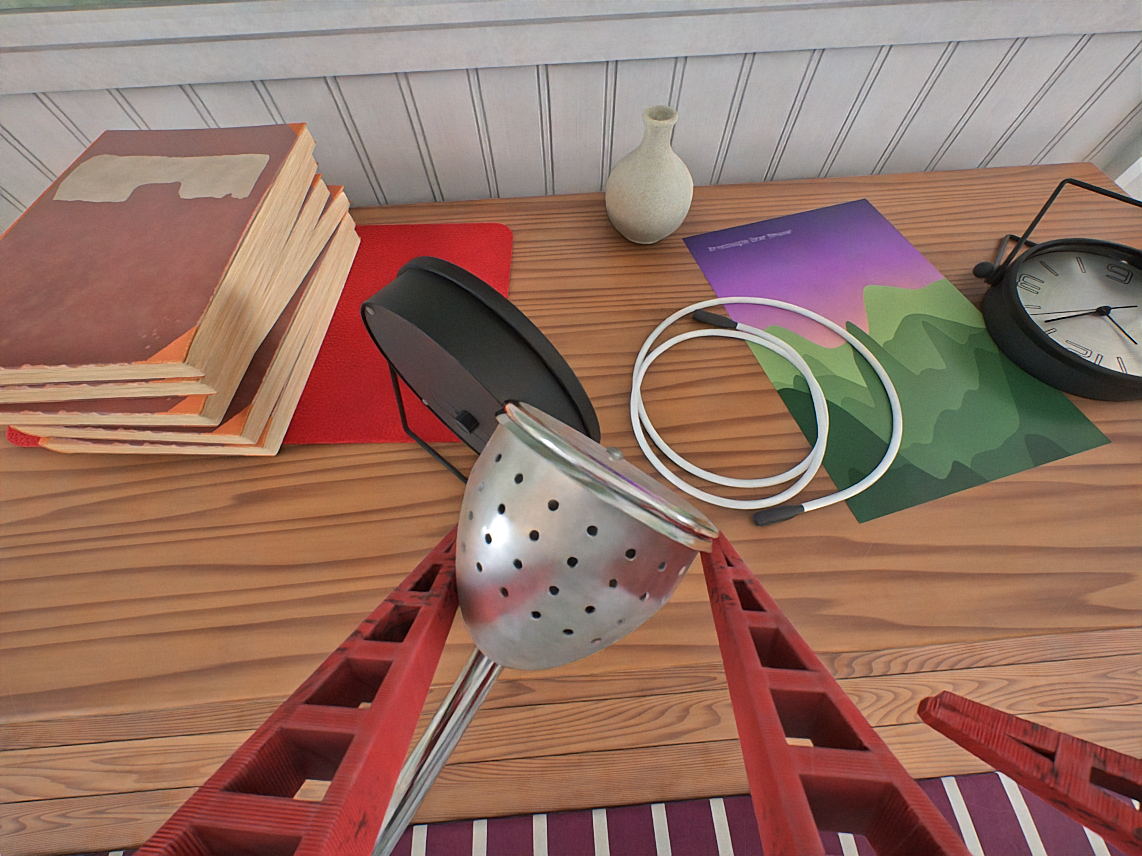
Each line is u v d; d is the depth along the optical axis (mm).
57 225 295
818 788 54
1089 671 921
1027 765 57
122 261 275
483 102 426
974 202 464
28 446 338
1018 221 448
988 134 490
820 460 310
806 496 308
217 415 274
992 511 300
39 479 325
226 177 320
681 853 787
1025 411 338
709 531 71
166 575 289
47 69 371
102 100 402
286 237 335
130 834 821
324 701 65
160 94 401
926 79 437
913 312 389
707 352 372
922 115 467
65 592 285
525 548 67
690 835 798
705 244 439
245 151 338
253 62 377
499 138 456
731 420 339
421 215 470
